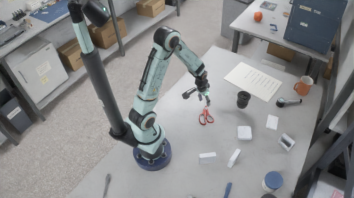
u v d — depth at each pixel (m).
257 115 1.112
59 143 1.935
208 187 0.871
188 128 1.082
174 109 1.168
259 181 0.870
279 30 1.535
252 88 1.238
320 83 2.017
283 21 1.632
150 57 0.667
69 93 2.393
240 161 0.943
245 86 1.251
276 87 1.235
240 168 0.920
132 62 2.711
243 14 1.713
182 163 0.954
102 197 0.852
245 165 0.927
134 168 0.945
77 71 2.437
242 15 1.701
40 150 1.880
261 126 1.064
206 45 2.888
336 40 1.502
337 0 1.044
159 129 0.862
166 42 0.628
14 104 1.828
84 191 0.869
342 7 1.049
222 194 0.845
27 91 1.936
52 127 2.067
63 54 2.345
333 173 1.359
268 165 0.917
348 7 1.534
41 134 2.009
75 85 2.480
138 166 0.951
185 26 3.255
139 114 0.740
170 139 1.043
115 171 0.936
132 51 2.874
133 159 0.976
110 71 2.616
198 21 3.349
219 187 0.867
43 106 2.093
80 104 2.269
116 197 0.853
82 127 2.059
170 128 1.086
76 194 0.859
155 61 0.663
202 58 1.453
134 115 0.747
